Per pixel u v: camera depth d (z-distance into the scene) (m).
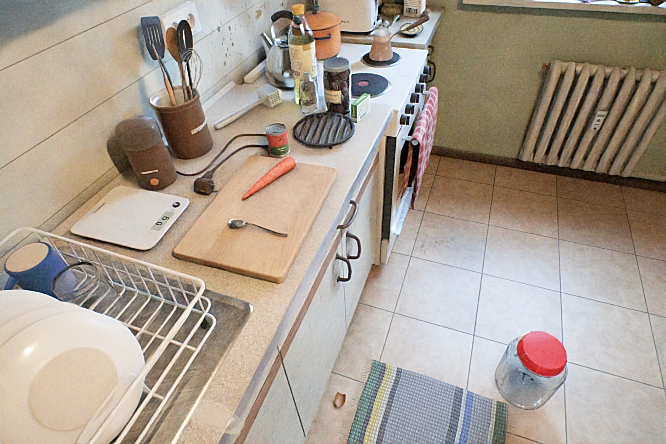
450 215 2.104
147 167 0.946
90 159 0.946
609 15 1.724
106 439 0.546
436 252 1.925
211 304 0.742
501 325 1.630
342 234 1.152
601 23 1.753
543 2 1.694
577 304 1.683
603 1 1.645
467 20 1.931
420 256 1.912
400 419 1.383
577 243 1.925
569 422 1.356
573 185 2.230
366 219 1.436
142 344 0.697
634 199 2.126
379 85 1.375
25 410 0.478
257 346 0.679
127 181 1.031
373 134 1.137
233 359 0.664
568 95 1.933
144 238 0.854
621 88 1.754
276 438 0.973
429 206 2.161
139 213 0.912
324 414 1.412
